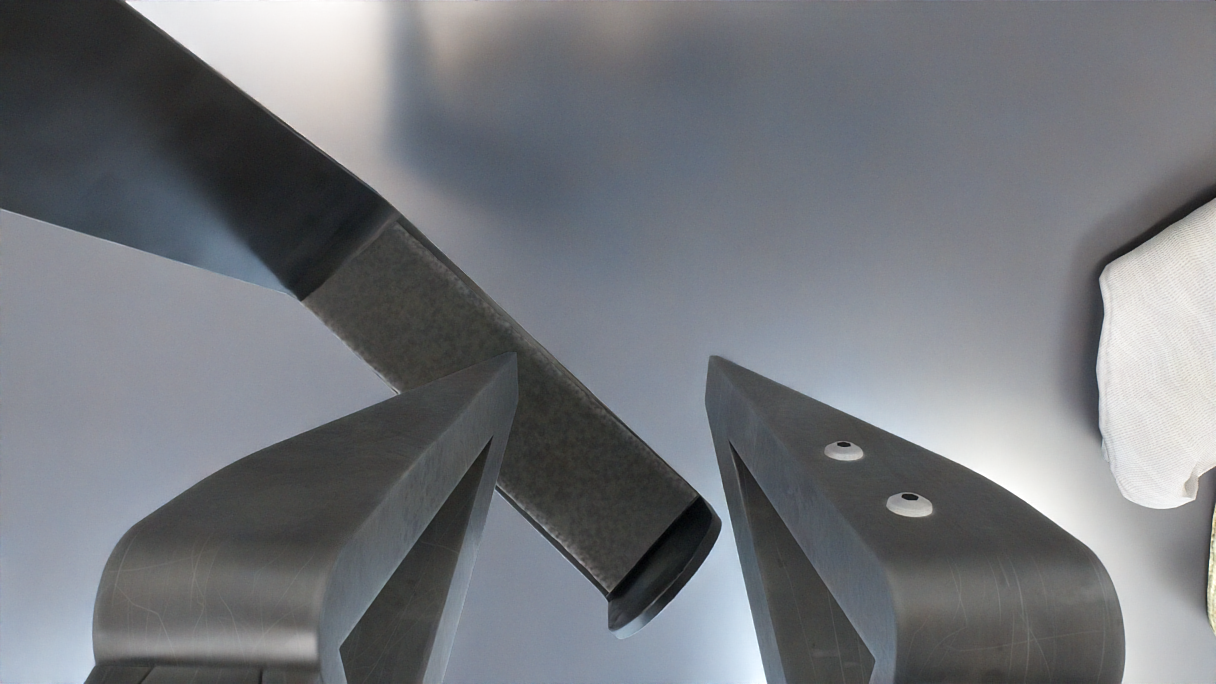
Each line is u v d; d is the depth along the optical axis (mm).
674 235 207
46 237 199
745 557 122
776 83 188
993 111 194
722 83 187
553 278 212
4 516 244
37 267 203
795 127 194
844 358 229
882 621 73
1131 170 204
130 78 88
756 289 216
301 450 94
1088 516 268
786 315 221
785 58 185
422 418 107
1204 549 279
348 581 76
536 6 177
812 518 91
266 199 125
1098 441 251
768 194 202
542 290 213
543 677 297
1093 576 72
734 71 186
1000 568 72
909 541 76
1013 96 192
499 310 155
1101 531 272
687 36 181
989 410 242
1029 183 204
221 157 110
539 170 196
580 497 150
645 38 181
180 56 91
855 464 94
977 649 70
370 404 230
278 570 71
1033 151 200
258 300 211
